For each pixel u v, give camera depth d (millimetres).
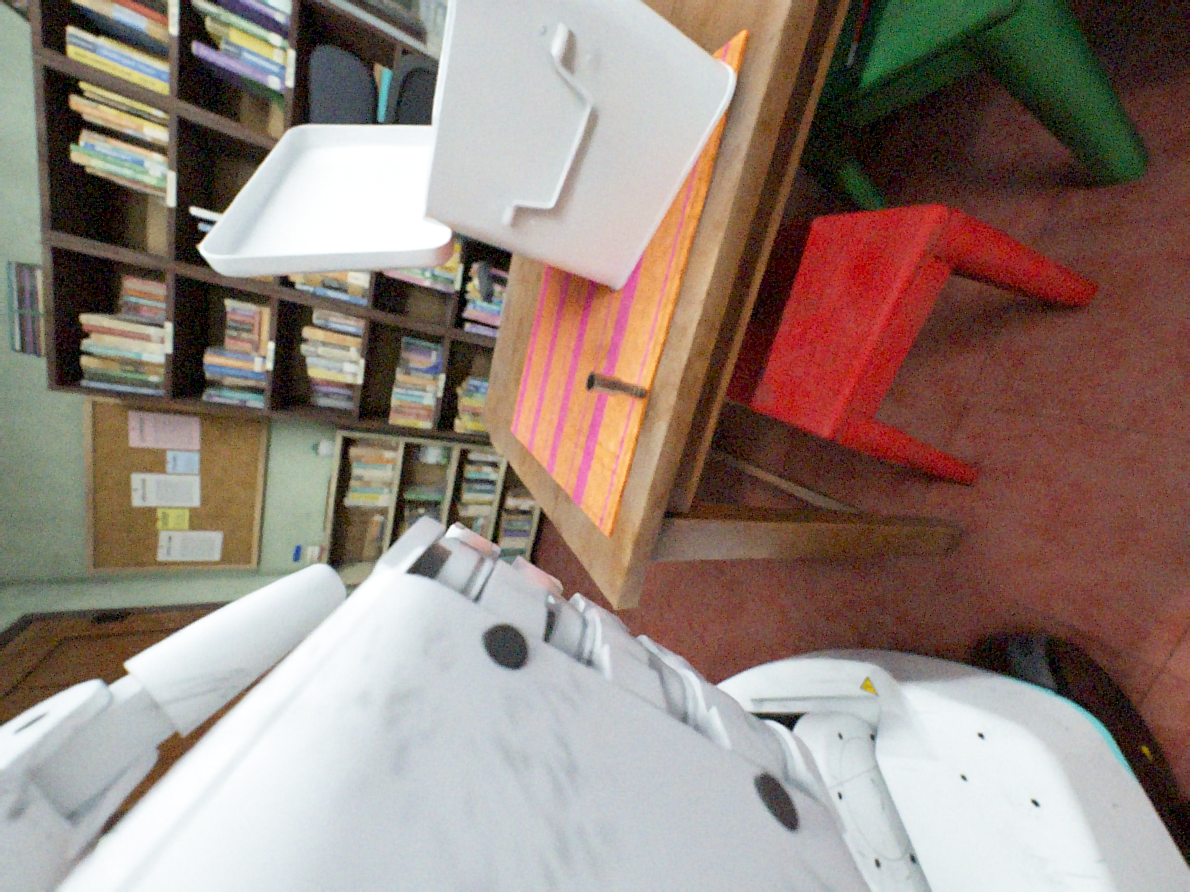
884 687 511
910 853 438
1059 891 344
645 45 267
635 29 260
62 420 1515
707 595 1205
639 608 1491
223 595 1769
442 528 63
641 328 371
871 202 789
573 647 60
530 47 256
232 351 1475
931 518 734
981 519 687
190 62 1262
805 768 64
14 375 1435
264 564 1938
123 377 1356
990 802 384
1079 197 635
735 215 296
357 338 1618
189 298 1435
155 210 1457
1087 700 482
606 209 346
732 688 708
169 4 1164
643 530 347
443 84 262
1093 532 581
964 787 401
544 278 651
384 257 338
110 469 1599
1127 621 547
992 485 680
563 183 318
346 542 2062
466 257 1918
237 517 1823
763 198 350
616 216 353
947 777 412
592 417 437
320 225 394
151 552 1729
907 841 444
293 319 1696
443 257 353
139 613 1580
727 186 297
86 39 1130
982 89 764
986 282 562
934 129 826
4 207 1323
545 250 365
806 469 976
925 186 826
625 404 379
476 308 1748
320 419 1610
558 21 249
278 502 1887
